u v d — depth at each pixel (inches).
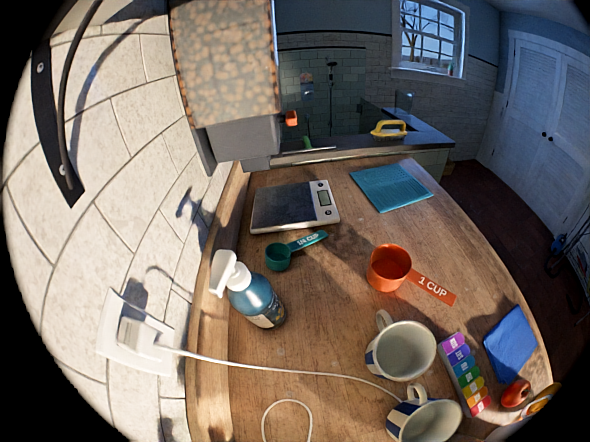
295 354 9.26
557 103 32.10
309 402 6.50
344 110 70.69
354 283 13.37
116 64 3.98
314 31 51.78
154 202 7.42
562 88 26.04
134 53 4.93
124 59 4.39
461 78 64.44
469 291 11.01
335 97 67.20
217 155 13.21
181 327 6.69
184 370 5.09
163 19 6.22
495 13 41.72
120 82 4.57
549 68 29.18
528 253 41.48
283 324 10.99
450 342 7.71
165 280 6.94
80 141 2.91
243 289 7.71
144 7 4.14
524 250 43.15
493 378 4.45
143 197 6.62
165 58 7.68
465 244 14.70
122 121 5.17
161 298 6.17
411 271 11.46
